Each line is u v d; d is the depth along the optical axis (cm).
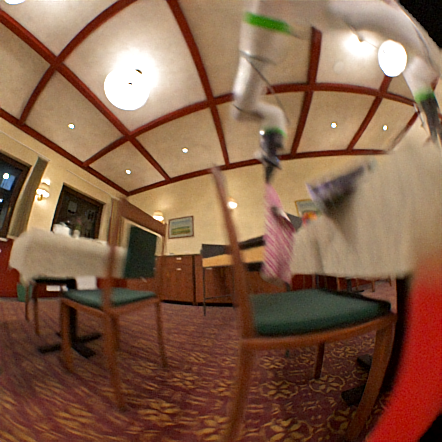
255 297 53.0
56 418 15.9
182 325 135.1
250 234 253.9
